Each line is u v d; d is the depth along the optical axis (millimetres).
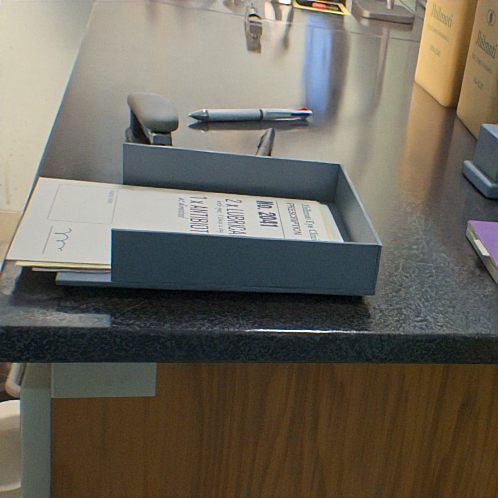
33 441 574
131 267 542
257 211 673
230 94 1015
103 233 591
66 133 797
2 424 1590
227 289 565
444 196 833
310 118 989
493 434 650
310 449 611
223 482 605
